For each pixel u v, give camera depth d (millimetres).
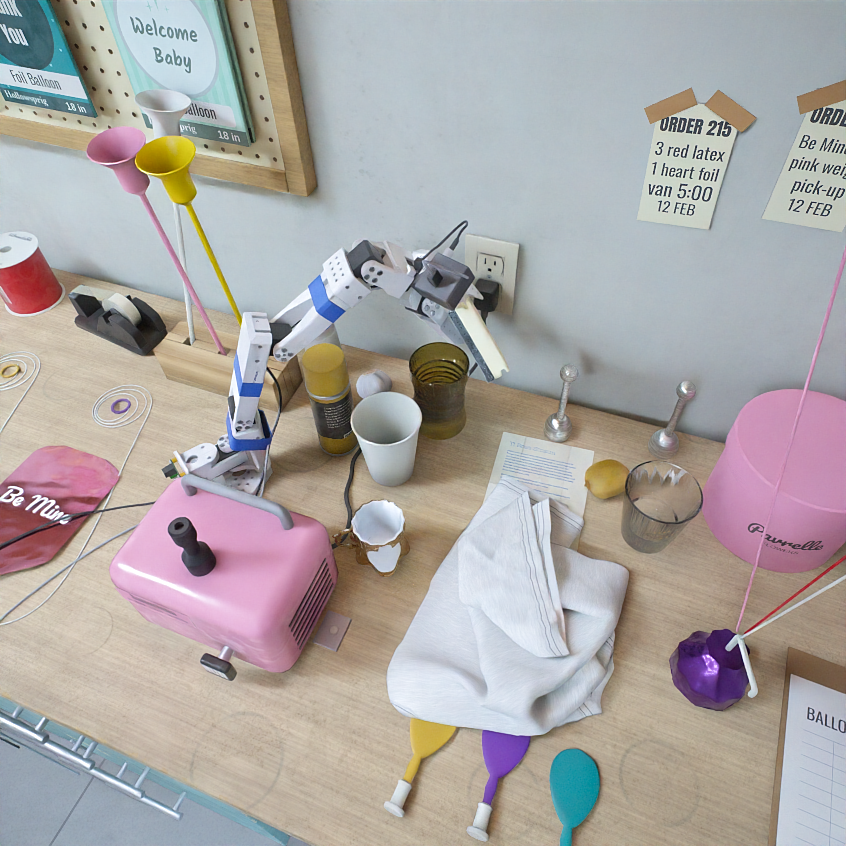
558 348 919
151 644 750
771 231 690
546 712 671
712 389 871
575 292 839
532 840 619
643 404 937
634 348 869
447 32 664
